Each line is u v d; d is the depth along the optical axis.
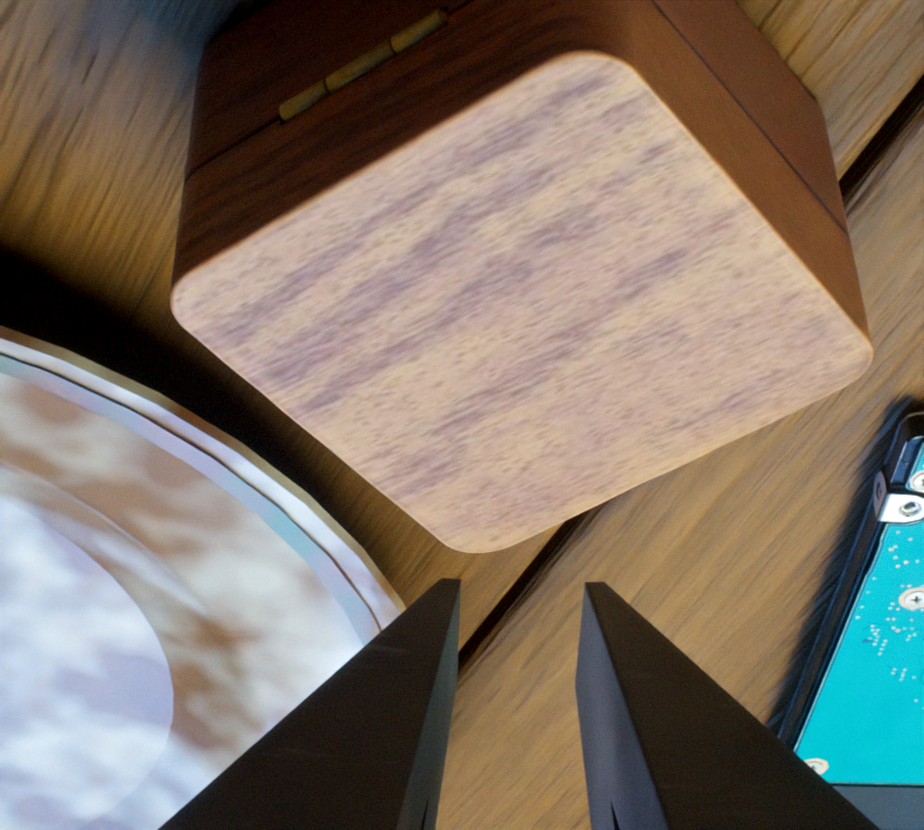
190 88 0.239
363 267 0.207
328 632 0.290
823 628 0.314
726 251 0.206
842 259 0.220
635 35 0.193
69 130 0.243
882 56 0.236
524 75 0.190
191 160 0.220
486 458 0.228
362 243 0.204
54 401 0.254
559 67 0.188
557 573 0.308
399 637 0.150
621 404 0.222
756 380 0.219
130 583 0.294
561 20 0.191
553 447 0.227
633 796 0.139
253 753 0.134
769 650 0.322
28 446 0.263
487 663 0.324
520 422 0.224
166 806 0.336
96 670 0.311
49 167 0.248
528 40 0.192
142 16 0.231
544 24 0.192
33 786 0.335
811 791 0.132
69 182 0.249
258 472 0.262
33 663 0.310
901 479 0.283
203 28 0.233
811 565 0.307
